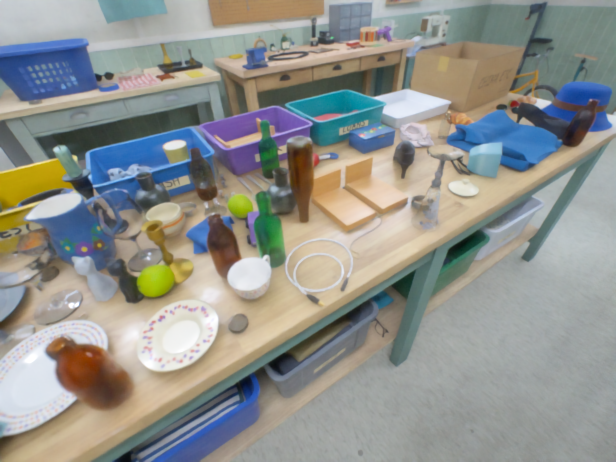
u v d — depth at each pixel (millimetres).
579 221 2063
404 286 1343
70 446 427
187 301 593
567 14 3409
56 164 926
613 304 1544
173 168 872
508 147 971
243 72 2098
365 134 1100
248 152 982
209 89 2080
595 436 1111
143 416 456
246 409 898
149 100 1919
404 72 3190
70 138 2241
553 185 2421
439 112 1380
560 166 992
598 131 1185
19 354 522
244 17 2440
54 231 604
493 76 1397
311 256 705
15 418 444
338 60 2467
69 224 606
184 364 494
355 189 884
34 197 893
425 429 1149
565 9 3407
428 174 977
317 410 1214
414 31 3515
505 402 1211
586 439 1105
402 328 1165
